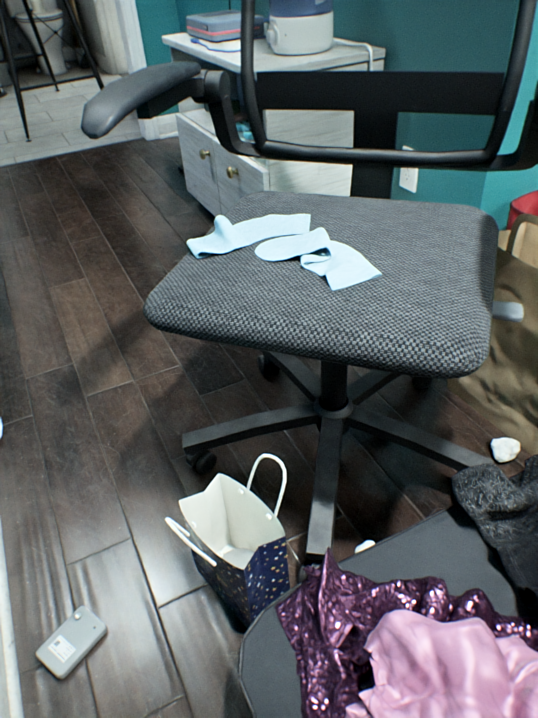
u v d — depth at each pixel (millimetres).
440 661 618
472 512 825
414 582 757
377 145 1007
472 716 562
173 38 1841
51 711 822
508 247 1002
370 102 952
